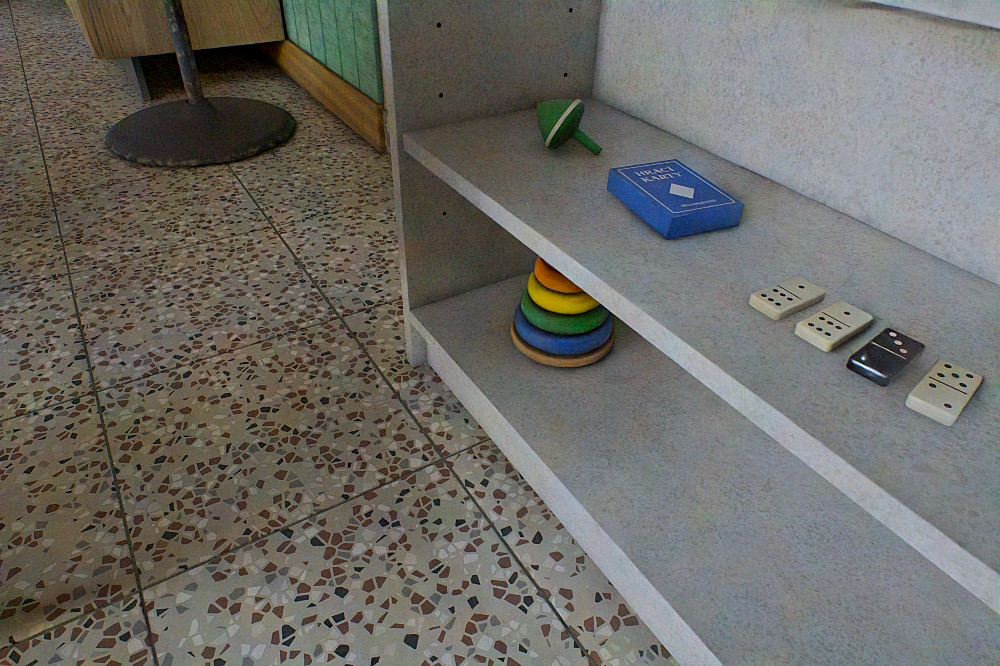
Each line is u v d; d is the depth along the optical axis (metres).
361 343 0.873
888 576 0.518
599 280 0.453
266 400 0.782
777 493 0.580
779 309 0.415
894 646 0.473
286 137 1.405
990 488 0.315
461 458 0.719
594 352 0.708
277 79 1.746
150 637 0.554
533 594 0.594
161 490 0.673
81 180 1.234
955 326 0.420
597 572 0.613
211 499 0.666
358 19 1.272
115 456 0.707
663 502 0.569
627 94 0.711
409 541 0.634
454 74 0.655
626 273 0.459
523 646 0.556
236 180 1.253
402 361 0.845
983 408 0.360
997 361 0.393
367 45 1.273
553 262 0.496
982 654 0.470
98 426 0.741
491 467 0.710
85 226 1.098
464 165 0.597
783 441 0.357
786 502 0.572
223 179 1.255
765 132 0.582
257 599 0.582
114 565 0.605
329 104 1.551
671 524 0.551
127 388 0.791
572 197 0.552
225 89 1.670
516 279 0.842
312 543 0.629
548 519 0.659
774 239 0.504
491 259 0.810
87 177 1.245
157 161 1.279
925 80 0.461
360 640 0.556
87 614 0.569
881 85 0.487
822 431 0.342
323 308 0.933
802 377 0.376
